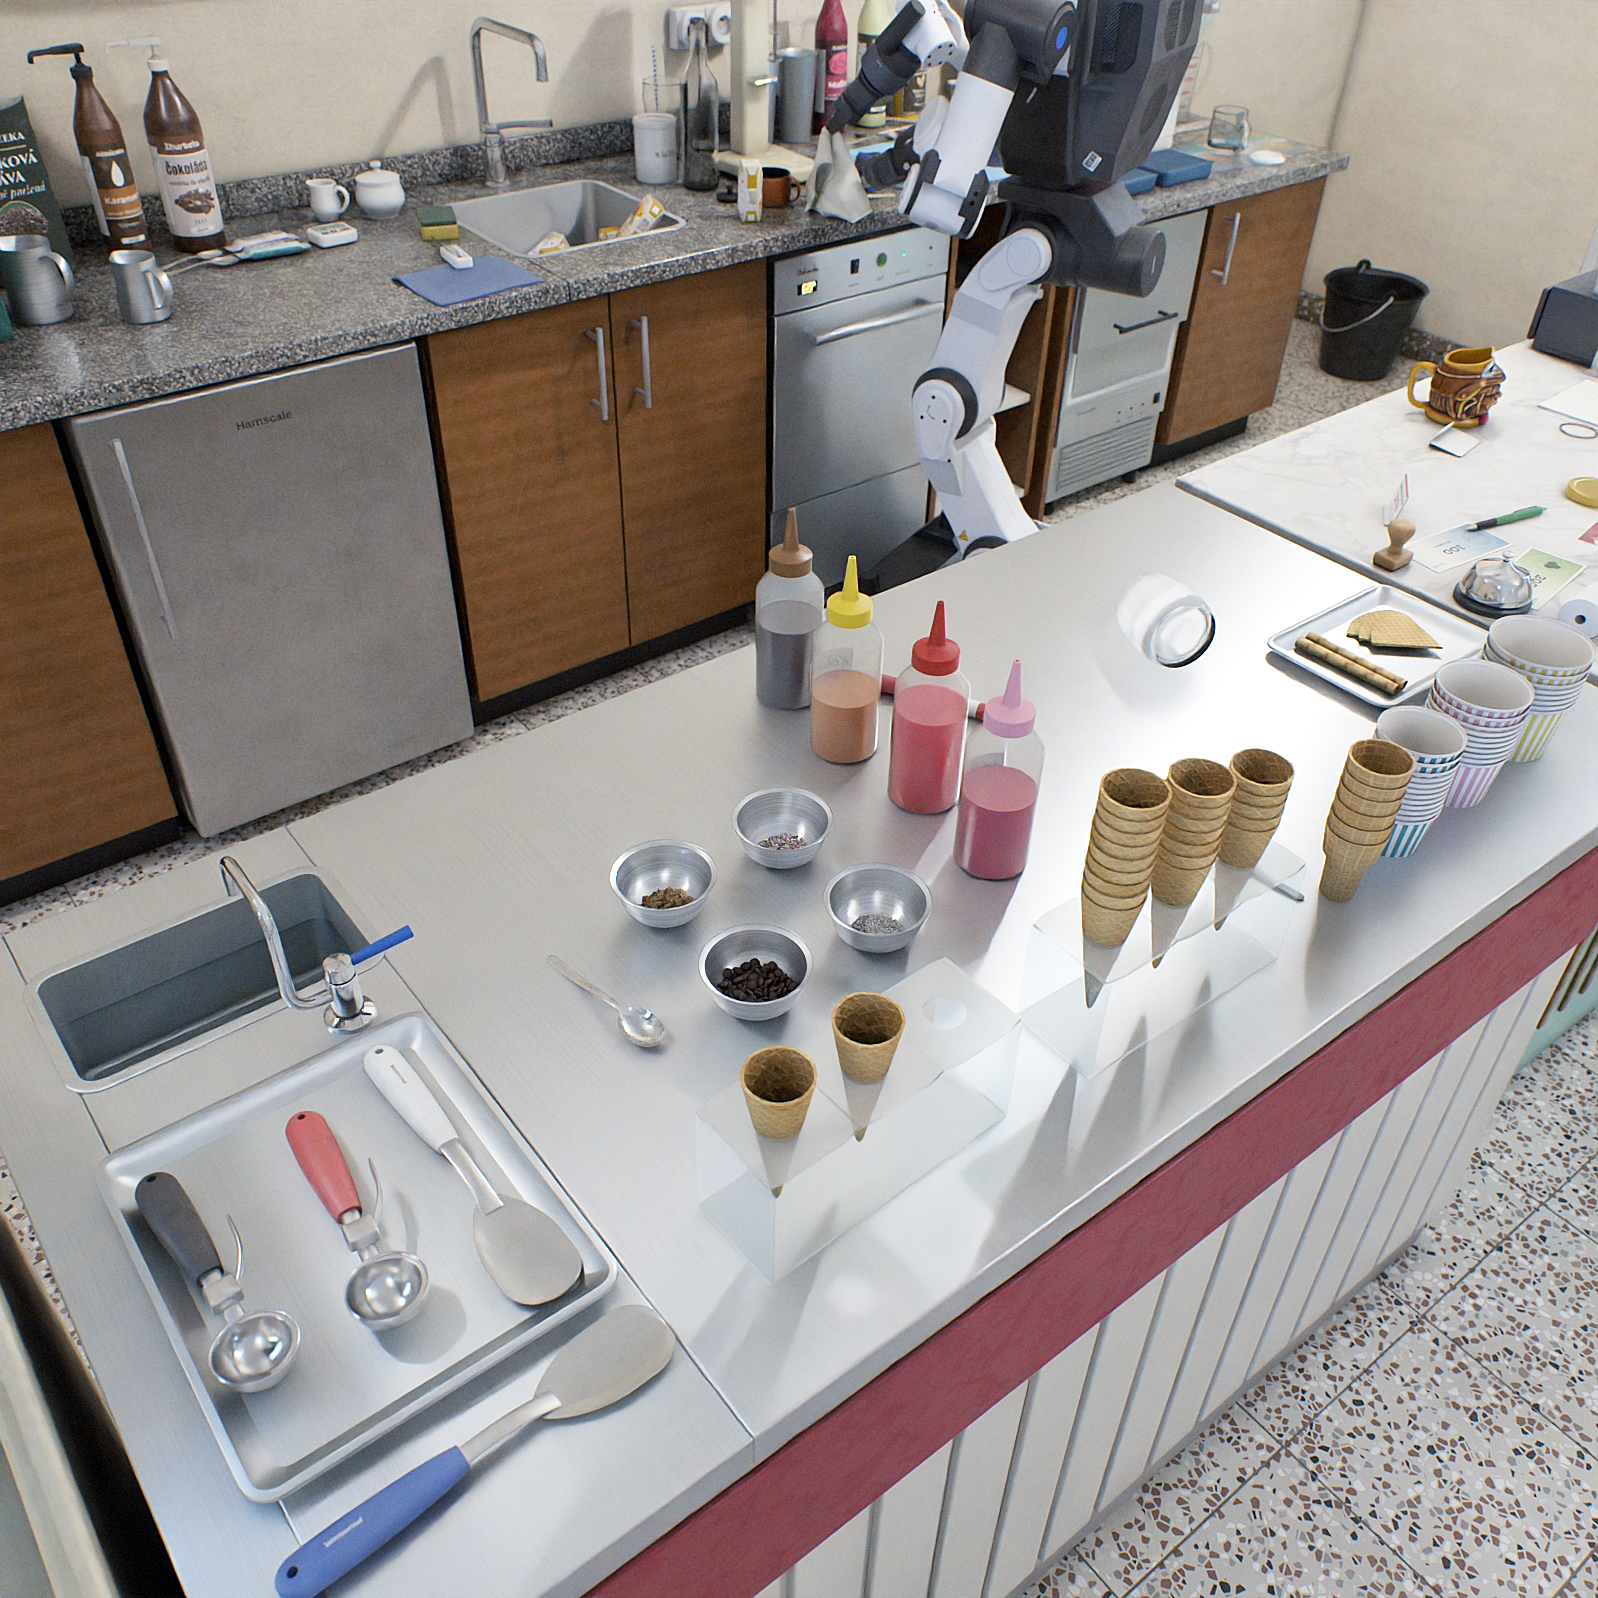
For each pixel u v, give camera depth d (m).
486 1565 0.804
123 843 2.594
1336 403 4.344
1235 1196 1.296
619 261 2.523
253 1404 0.873
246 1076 1.074
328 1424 0.864
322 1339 0.907
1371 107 4.440
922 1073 1.088
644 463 2.793
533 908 1.223
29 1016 1.117
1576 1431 1.821
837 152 2.693
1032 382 3.433
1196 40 2.359
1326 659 1.539
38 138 2.422
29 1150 1.018
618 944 1.191
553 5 2.839
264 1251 0.956
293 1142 0.999
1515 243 4.248
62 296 2.236
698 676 1.505
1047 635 1.582
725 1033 1.116
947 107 2.472
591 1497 0.834
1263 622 1.612
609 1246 0.966
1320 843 1.311
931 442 2.816
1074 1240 1.094
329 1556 0.788
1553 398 2.113
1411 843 1.285
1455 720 1.299
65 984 1.161
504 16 2.792
